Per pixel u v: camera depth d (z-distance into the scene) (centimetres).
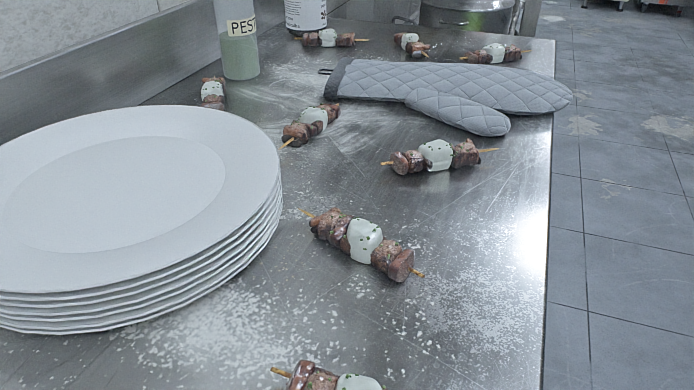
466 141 52.1
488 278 37.7
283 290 36.7
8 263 31.7
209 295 36.1
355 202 46.2
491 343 32.6
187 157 44.2
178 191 39.6
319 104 64.8
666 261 167.5
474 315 34.6
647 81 305.2
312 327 33.8
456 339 32.9
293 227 43.0
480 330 33.5
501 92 60.9
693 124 255.1
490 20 158.5
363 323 34.1
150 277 30.9
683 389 126.6
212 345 32.5
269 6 91.7
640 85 299.8
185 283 32.2
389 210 45.1
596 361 134.0
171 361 31.5
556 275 162.1
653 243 175.4
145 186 40.3
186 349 32.3
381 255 37.5
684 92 290.7
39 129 46.5
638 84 301.1
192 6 70.9
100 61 57.3
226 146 45.2
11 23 49.0
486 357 31.7
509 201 46.2
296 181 49.2
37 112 50.9
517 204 45.8
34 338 33.0
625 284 158.5
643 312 148.6
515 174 50.2
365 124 59.8
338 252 40.3
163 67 67.7
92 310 30.2
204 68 76.3
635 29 400.6
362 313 34.8
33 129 50.8
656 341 139.5
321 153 53.9
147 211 37.4
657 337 140.7
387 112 62.6
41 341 32.8
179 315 34.7
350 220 40.7
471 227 43.0
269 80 71.9
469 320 34.3
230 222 34.8
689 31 396.4
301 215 44.5
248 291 36.6
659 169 217.7
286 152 53.7
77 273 30.7
